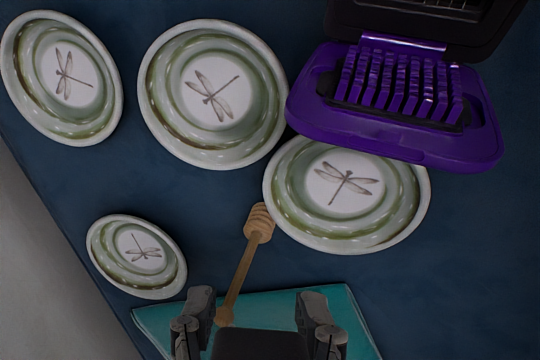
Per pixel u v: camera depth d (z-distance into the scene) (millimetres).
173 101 305
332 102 157
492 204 276
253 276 390
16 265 453
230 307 273
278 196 311
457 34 175
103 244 421
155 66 287
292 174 303
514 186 265
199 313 195
